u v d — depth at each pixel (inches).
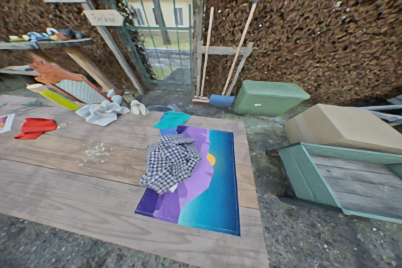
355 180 28.52
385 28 37.93
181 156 13.45
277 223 30.20
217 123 22.13
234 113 67.60
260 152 47.02
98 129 20.58
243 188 13.37
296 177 26.97
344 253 26.32
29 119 19.71
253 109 60.55
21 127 19.11
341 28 40.73
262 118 64.21
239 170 15.02
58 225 10.78
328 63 51.21
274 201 33.97
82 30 55.01
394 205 24.60
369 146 30.88
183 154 13.74
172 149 12.88
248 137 53.25
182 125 21.60
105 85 67.39
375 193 26.33
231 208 11.88
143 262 25.05
